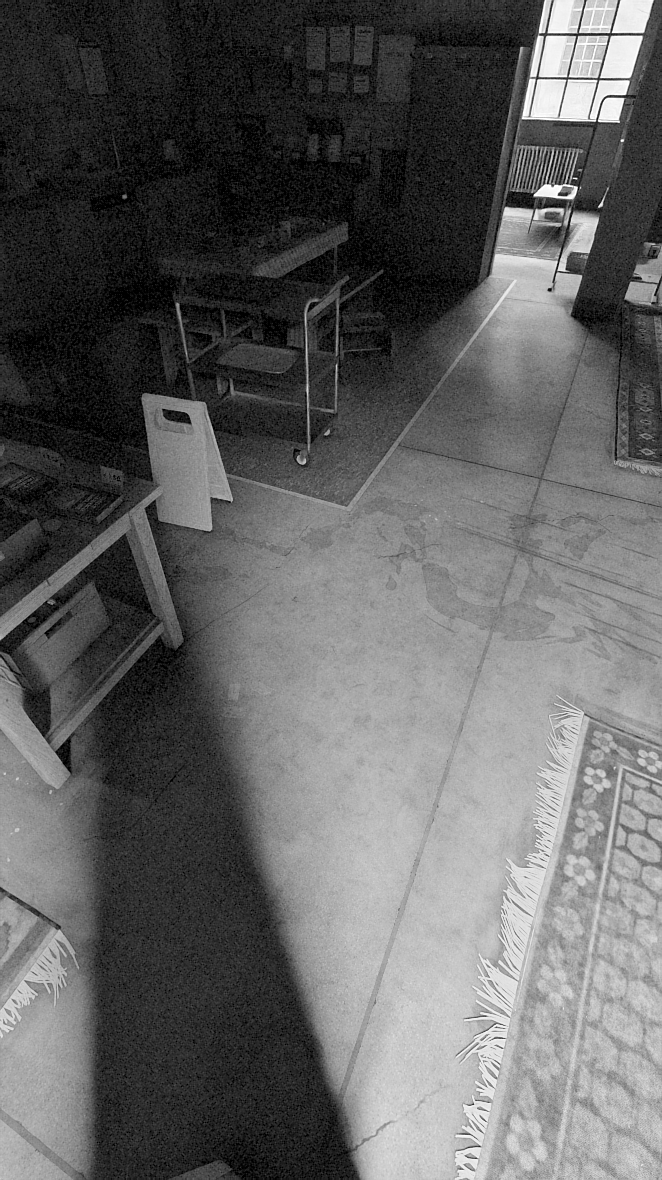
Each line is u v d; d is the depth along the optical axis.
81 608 1.833
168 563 2.551
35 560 1.432
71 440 3.362
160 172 5.278
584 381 4.009
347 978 1.405
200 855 1.619
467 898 1.540
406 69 4.983
